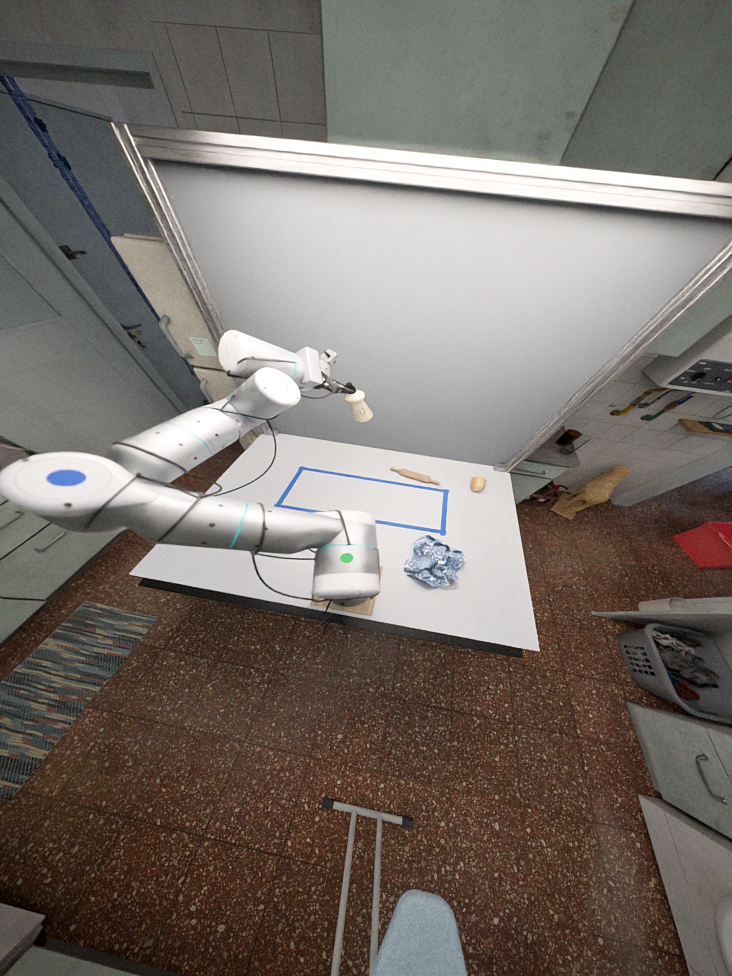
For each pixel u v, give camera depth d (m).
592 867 0.954
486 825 1.001
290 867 0.906
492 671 1.345
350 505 1.000
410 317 0.697
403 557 0.867
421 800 1.032
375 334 0.754
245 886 0.875
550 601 1.619
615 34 0.396
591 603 1.630
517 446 1.074
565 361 0.732
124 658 1.259
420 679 1.299
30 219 1.216
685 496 2.381
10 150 1.163
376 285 0.643
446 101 0.471
